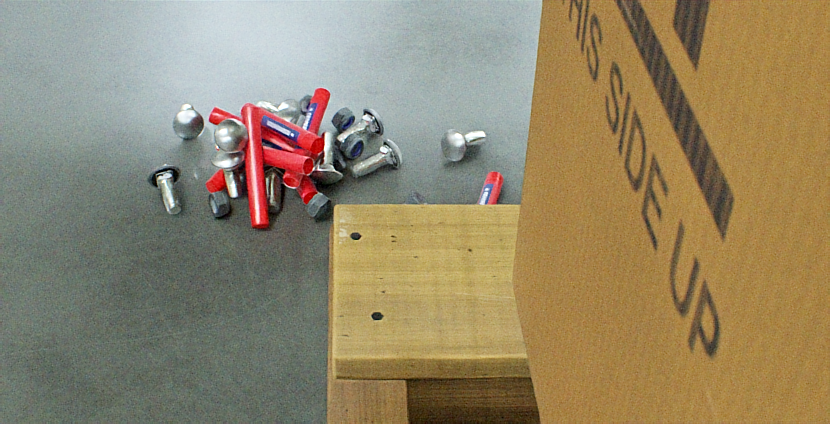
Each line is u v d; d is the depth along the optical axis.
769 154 0.240
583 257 0.419
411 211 0.630
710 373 0.280
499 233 0.618
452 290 0.582
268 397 0.680
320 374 0.697
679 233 0.304
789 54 0.227
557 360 0.472
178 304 0.740
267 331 0.724
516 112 0.930
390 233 0.615
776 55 0.234
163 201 0.823
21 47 0.987
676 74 0.303
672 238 0.311
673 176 0.309
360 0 1.069
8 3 1.051
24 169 0.846
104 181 0.838
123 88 0.938
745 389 0.255
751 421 0.251
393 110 0.925
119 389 0.678
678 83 0.302
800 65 0.222
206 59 0.977
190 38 1.005
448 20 1.045
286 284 0.760
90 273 0.759
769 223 0.241
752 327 0.251
